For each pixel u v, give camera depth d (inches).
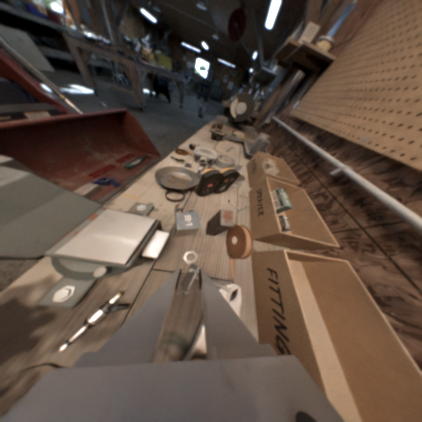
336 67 21.93
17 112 31.97
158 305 3.04
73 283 6.96
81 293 6.79
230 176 13.61
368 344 7.37
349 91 16.96
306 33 32.68
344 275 9.48
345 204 12.51
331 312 9.37
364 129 13.14
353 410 6.87
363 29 19.57
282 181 18.48
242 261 11.30
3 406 3.84
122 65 84.46
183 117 140.09
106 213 6.38
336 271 10.01
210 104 289.00
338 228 12.20
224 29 151.25
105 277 7.44
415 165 8.73
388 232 9.17
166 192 13.82
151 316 2.66
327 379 7.43
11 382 4.53
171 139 88.90
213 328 2.47
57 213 5.43
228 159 24.15
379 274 8.75
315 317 9.64
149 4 159.96
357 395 7.08
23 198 4.66
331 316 9.29
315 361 5.12
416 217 7.82
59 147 36.20
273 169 21.16
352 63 18.68
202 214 13.84
